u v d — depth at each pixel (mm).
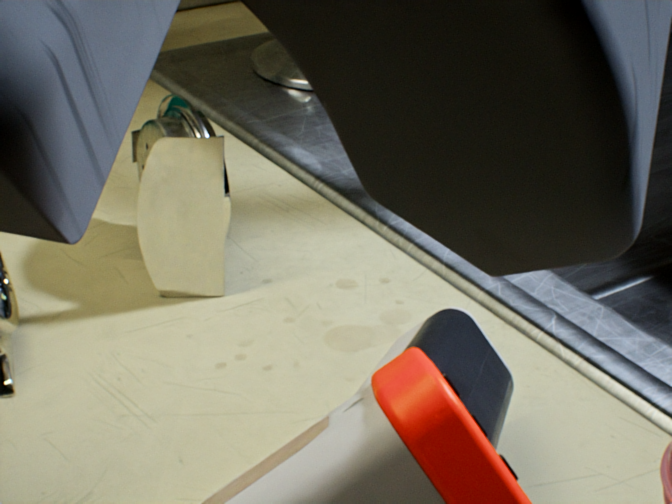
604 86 101
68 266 467
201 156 426
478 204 123
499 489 233
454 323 361
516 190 119
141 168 474
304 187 534
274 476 240
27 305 442
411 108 106
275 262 478
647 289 795
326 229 503
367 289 465
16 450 373
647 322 761
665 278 808
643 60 111
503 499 233
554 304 458
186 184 431
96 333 429
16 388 400
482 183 118
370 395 254
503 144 110
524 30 93
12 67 139
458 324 362
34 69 142
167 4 179
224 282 452
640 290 793
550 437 394
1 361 410
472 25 94
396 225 501
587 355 428
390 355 356
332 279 469
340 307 453
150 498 358
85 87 155
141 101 603
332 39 98
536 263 136
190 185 431
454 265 476
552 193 118
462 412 233
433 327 354
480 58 97
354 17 95
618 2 99
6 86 138
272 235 496
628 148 113
